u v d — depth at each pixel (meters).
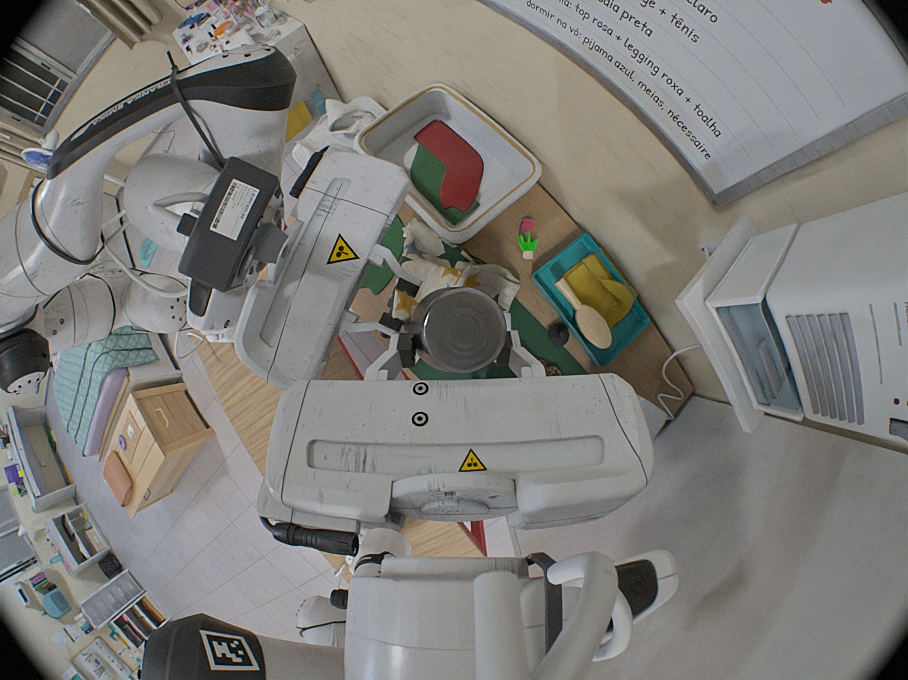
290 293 0.216
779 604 0.136
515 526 0.136
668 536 0.381
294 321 0.216
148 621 1.233
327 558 0.756
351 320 0.231
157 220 0.165
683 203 0.331
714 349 0.245
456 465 0.133
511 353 0.194
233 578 1.513
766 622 0.132
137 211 0.159
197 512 1.504
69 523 1.122
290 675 0.072
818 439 0.247
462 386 0.160
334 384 0.163
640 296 0.603
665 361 0.600
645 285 0.558
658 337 0.599
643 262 0.513
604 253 0.594
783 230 0.184
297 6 0.597
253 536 1.504
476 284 0.551
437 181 0.584
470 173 0.581
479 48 0.384
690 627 0.213
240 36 0.615
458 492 0.116
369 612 0.073
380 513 0.116
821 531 0.154
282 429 0.141
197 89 0.134
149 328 0.382
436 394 0.157
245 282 0.236
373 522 0.125
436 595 0.073
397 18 0.429
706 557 0.290
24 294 0.083
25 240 0.069
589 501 0.108
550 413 0.147
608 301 0.589
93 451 0.986
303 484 0.121
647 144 0.310
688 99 0.200
